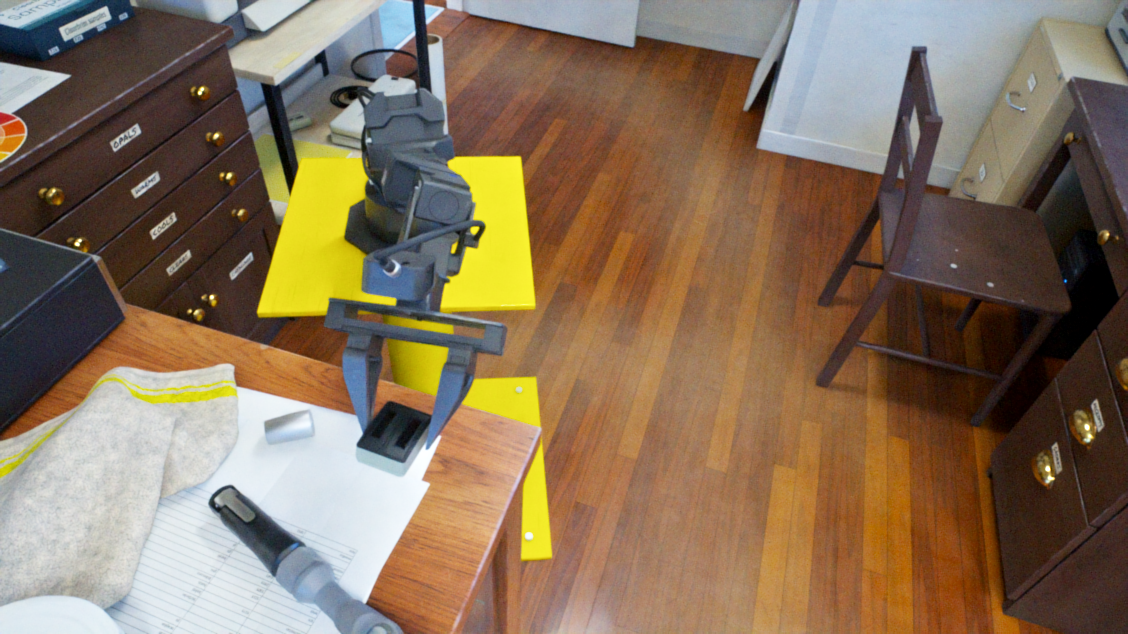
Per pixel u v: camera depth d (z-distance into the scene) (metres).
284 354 0.880
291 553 0.662
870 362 2.169
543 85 3.290
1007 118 2.374
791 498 1.824
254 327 1.958
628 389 2.049
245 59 1.700
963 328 2.276
